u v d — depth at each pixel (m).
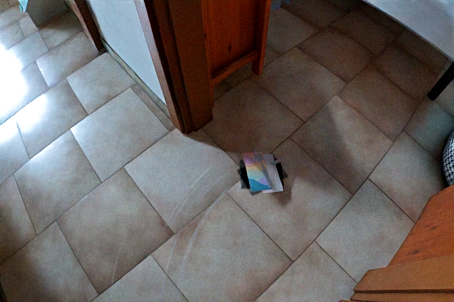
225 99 1.107
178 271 0.789
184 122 0.949
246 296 0.751
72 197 0.903
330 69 1.195
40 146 1.010
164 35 0.613
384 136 1.017
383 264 0.777
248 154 0.960
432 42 0.987
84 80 1.184
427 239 0.654
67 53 1.292
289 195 0.906
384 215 0.860
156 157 0.981
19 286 0.736
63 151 0.997
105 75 1.193
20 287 0.735
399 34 1.365
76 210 0.879
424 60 1.260
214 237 0.841
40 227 0.843
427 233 0.683
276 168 0.948
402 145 0.996
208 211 0.883
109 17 0.880
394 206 0.874
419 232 0.742
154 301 0.741
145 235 0.843
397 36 1.353
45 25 1.455
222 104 1.095
